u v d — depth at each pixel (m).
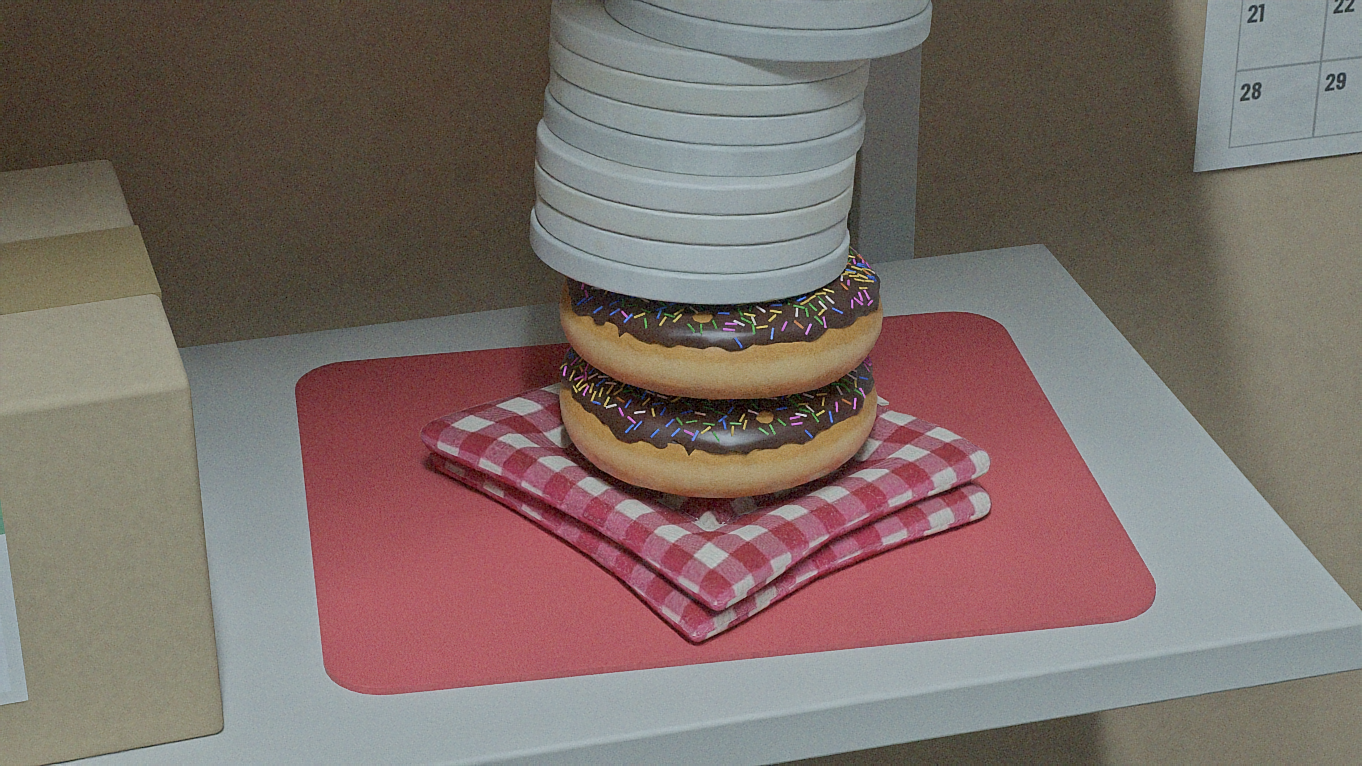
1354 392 1.254
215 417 1.005
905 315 1.067
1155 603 0.896
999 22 1.122
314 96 1.063
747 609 0.877
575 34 0.862
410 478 0.962
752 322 0.866
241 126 1.061
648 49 0.845
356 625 0.882
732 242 0.855
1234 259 1.204
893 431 0.941
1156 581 0.907
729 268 0.859
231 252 1.084
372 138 1.077
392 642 0.874
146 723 0.825
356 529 0.933
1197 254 1.198
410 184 1.090
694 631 0.867
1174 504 0.949
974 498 0.930
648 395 0.894
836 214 0.878
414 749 0.829
